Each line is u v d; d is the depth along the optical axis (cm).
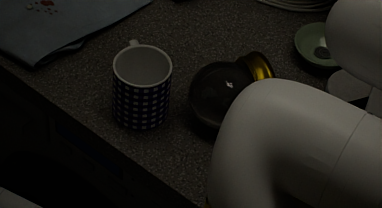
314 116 60.6
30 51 124.6
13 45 125.4
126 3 135.1
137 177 117.3
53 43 126.2
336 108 61.3
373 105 98.3
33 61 123.4
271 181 61.7
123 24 133.4
